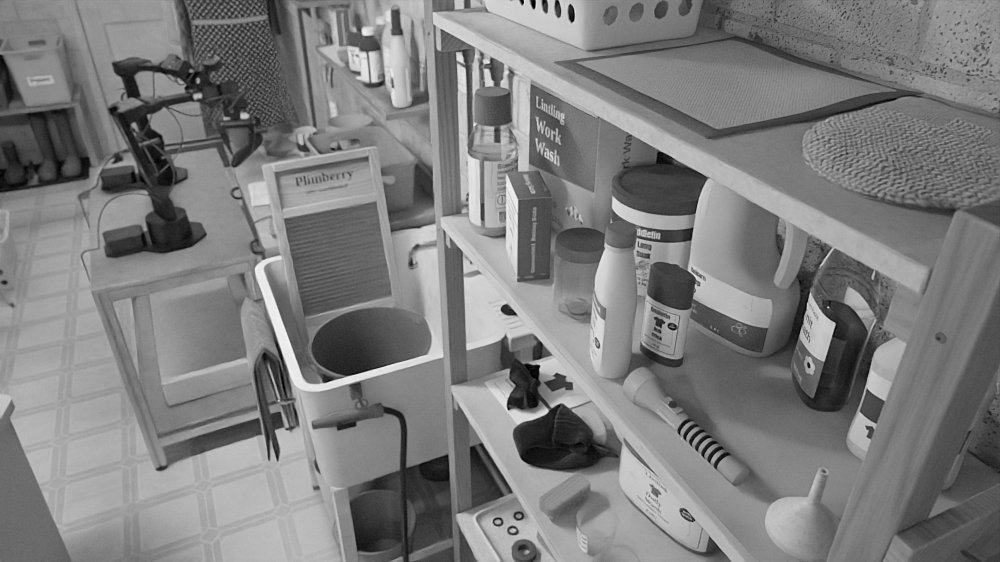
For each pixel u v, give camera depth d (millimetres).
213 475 2423
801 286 929
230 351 2599
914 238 450
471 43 953
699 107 668
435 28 1075
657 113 659
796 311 894
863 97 669
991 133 582
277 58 3910
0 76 4132
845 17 782
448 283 1314
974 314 398
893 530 486
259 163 2489
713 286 894
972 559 507
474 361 1647
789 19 851
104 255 2217
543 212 999
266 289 1824
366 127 2333
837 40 803
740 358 896
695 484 720
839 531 532
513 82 1568
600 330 830
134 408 2281
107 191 2625
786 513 659
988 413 735
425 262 2107
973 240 389
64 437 2580
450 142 1177
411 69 2199
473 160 1110
